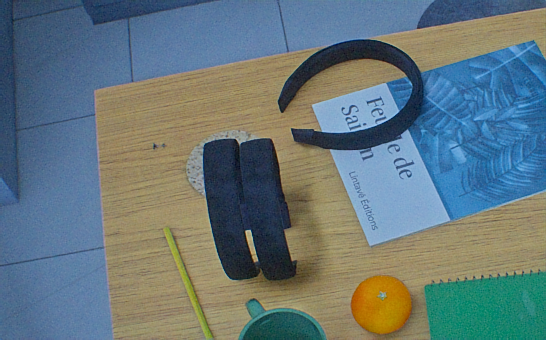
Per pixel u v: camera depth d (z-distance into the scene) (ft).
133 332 3.372
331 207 3.596
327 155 3.713
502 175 3.609
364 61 3.935
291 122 3.800
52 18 7.371
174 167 3.722
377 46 3.841
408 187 3.604
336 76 3.904
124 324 3.390
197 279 3.470
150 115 3.855
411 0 7.244
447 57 3.924
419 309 3.368
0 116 6.480
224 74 3.940
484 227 3.520
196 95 3.893
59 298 6.116
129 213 3.626
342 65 3.931
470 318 3.298
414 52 3.946
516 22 4.001
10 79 6.939
